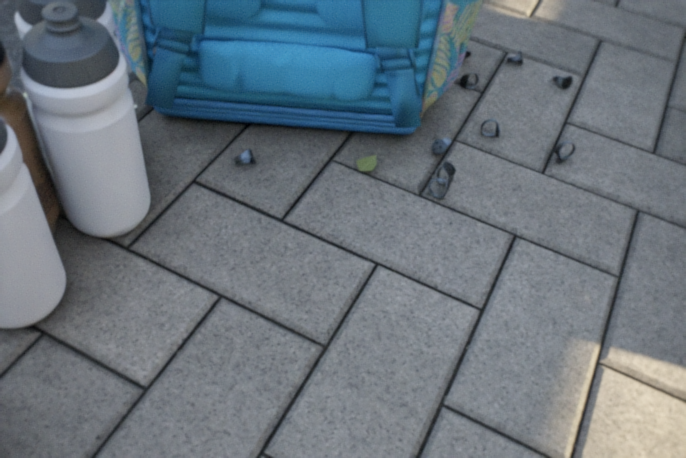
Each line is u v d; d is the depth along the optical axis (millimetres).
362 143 690
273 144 676
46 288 493
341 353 518
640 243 624
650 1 945
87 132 482
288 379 499
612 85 797
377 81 636
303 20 591
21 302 481
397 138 700
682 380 527
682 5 944
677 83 813
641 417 502
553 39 857
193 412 476
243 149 667
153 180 629
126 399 479
